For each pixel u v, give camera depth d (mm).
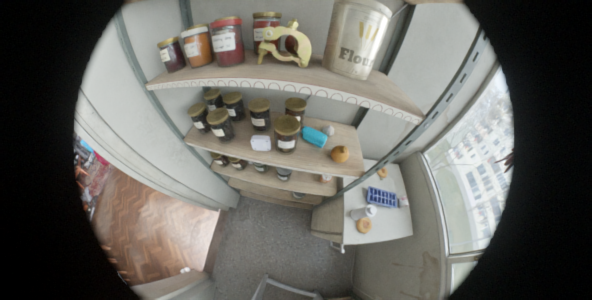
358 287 614
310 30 311
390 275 426
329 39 204
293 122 385
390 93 218
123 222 555
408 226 466
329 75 222
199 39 189
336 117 594
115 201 651
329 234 642
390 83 280
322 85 184
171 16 183
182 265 619
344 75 230
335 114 580
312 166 433
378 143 681
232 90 552
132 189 933
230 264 792
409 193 630
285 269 838
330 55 221
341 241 476
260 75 193
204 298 375
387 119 530
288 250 977
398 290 280
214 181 783
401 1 144
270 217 1194
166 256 608
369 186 619
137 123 222
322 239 1068
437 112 154
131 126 199
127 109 173
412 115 179
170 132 385
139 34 114
